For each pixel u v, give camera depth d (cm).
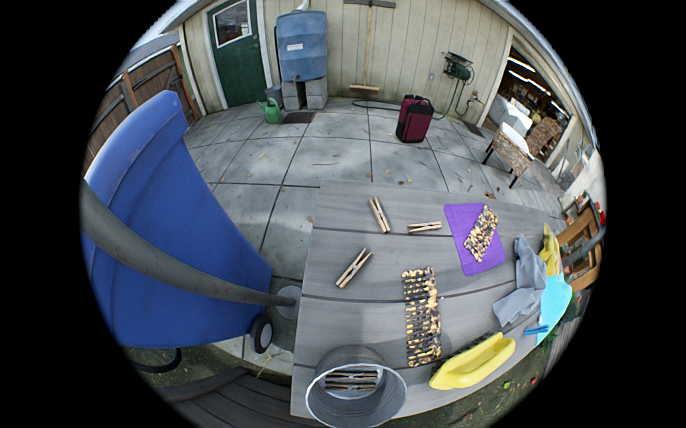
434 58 133.0
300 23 83.6
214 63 133.5
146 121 9.0
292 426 15.3
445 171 125.6
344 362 11.8
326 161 125.6
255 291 36.3
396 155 132.7
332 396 12.5
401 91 188.3
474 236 26.9
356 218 29.8
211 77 153.8
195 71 132.0
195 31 64.7
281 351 56.5
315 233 28.0
